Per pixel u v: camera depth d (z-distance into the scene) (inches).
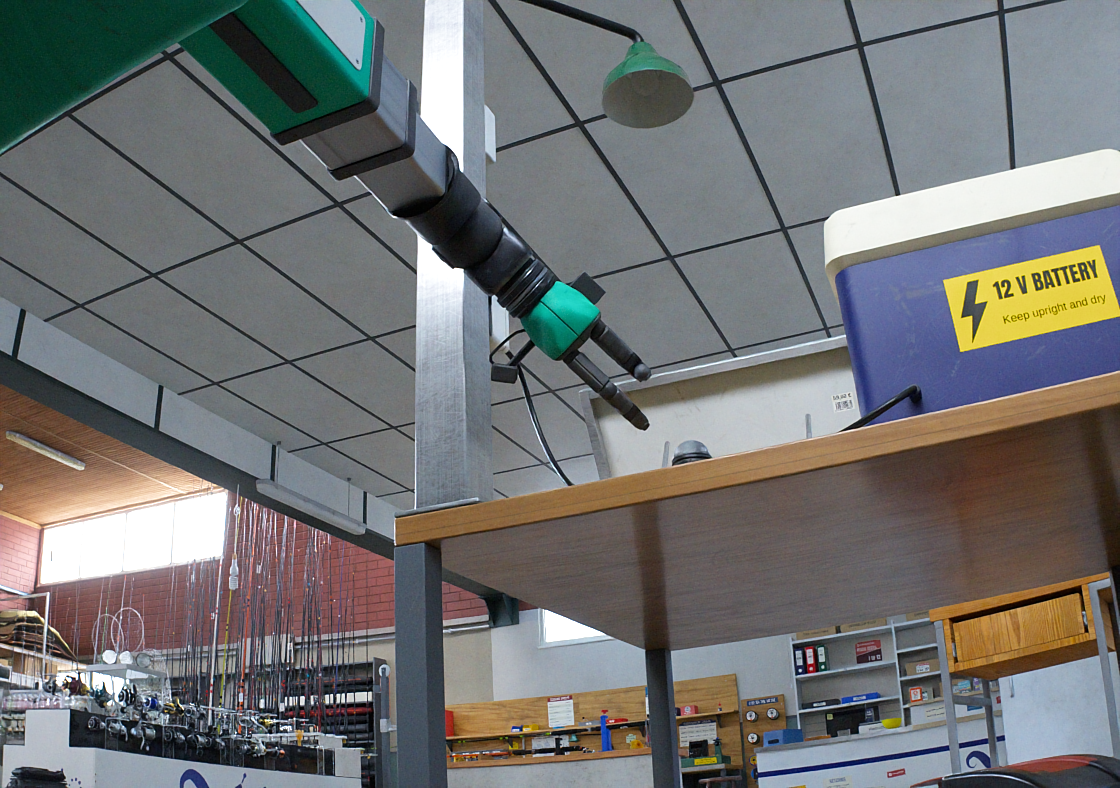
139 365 232.40
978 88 152.79
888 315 35.76
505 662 402.74
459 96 46.47
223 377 241.18
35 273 190.54
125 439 240.54
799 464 32.87
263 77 27.68
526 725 384.75
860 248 36.86
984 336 33.88
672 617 53.67
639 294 214.55
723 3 136.40
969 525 40.58
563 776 225.65
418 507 39.29
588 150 168.14
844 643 348.41
